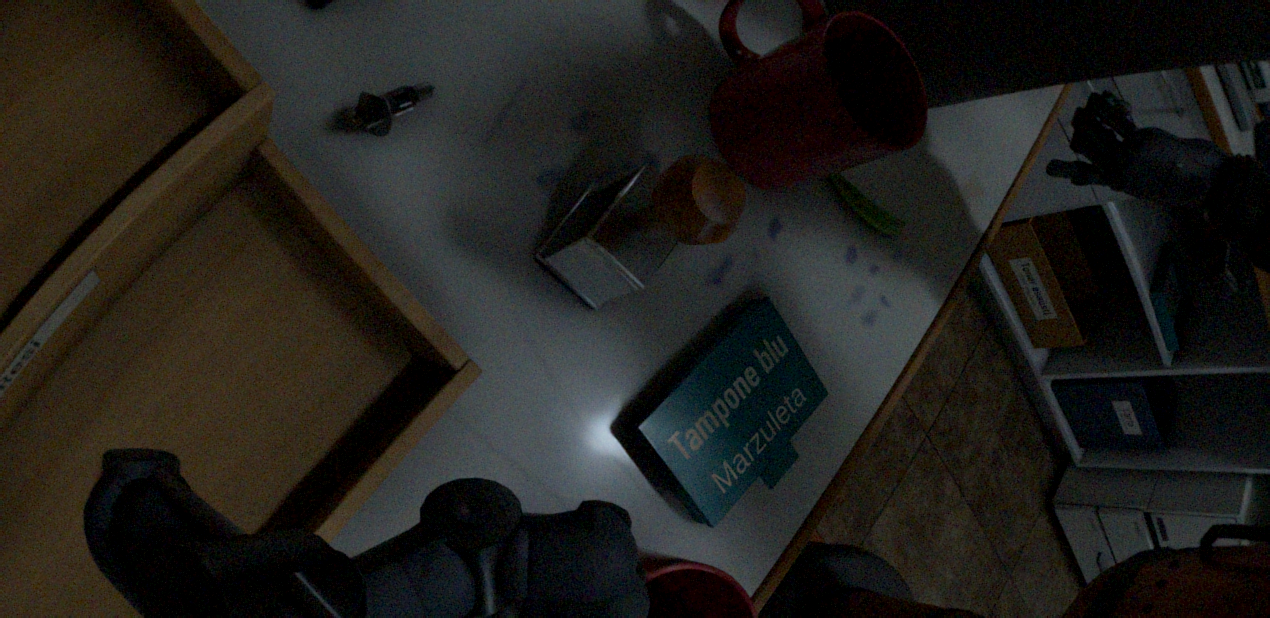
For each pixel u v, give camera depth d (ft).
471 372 0.997
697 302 1.342
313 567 0.187
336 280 0.996
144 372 0.854
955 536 6.392
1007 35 1.253
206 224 0.892
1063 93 2.137
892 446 5.911
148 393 0.858
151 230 0.734
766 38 1.432
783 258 1.446
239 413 0.928
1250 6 0.831
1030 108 1.998
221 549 0.167
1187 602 1.259
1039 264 5.730
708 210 0.911
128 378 0.842
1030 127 1.988
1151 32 1.043
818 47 1.090
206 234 0.893
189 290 0.884
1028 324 6.299
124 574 0.177
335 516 0.904
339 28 0.994
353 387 1.013
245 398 0.932
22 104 0.625
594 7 1.224
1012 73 1.376
